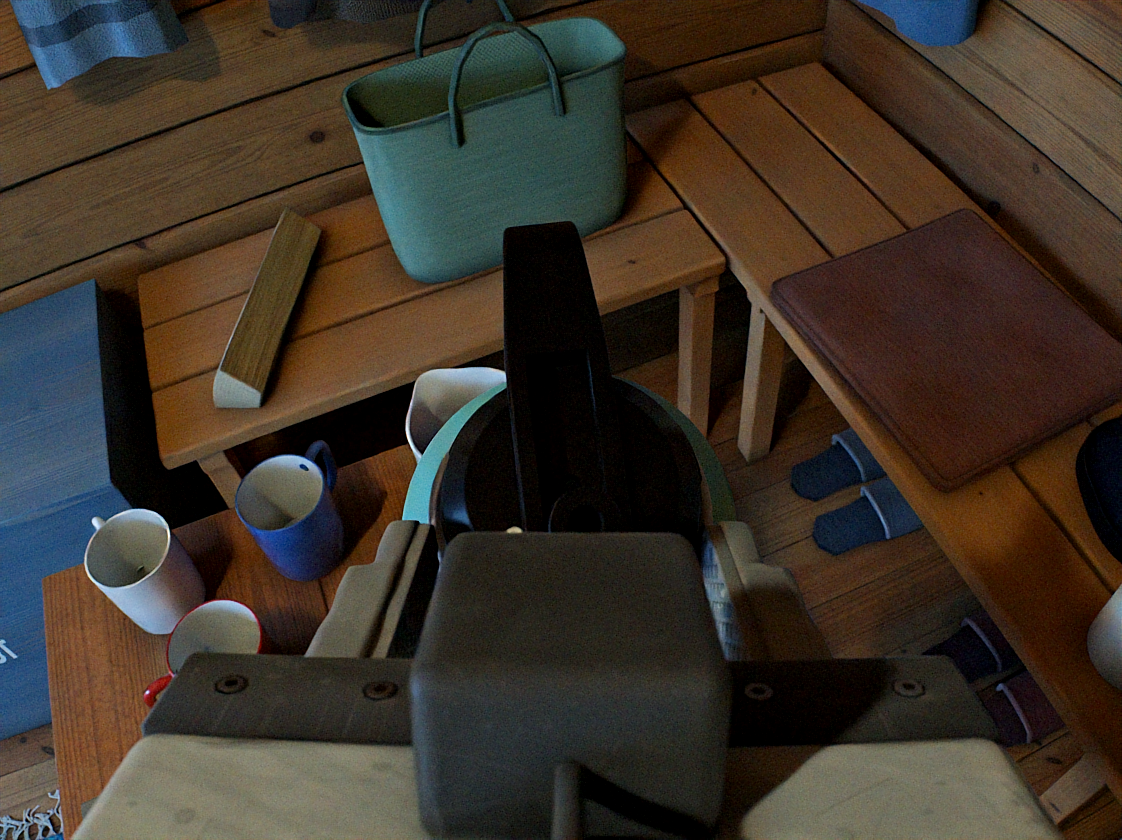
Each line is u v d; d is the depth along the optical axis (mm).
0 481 1158
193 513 1530
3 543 1149
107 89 1247
